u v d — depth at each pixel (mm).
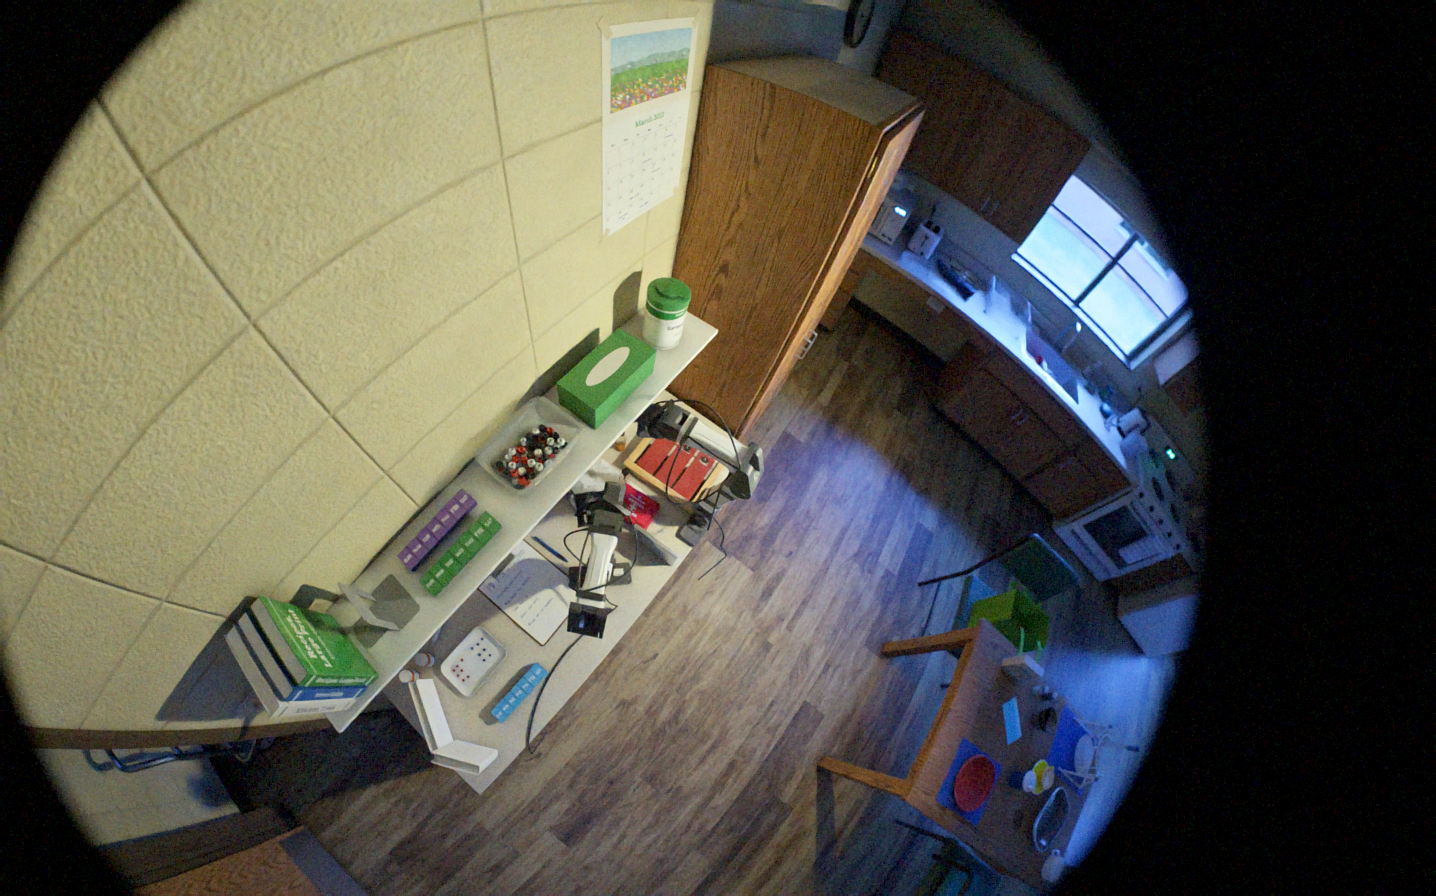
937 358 2656
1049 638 1767
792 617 1968
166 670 471
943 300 1876
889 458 2362
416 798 1589
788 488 2278
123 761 953
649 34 490
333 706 657
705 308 1206
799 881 1368
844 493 2261
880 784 1157
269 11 171
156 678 454
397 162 391
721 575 2074
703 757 1691
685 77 627
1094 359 1589
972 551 2072
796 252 861
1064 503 1909
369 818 1522
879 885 1292
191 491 407
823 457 2364
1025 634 1190
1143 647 1522
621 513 1086
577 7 378
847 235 757
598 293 948
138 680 419
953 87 1163
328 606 810
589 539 1380
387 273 489
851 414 2503
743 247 954
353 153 343
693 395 1566
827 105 555
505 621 1265
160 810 947
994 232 1714
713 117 728
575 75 472
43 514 225
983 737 1019
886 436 2433
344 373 532
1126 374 1420
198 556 458
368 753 1670
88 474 267
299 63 229
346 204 379
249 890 861
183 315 297
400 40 281
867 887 1298
